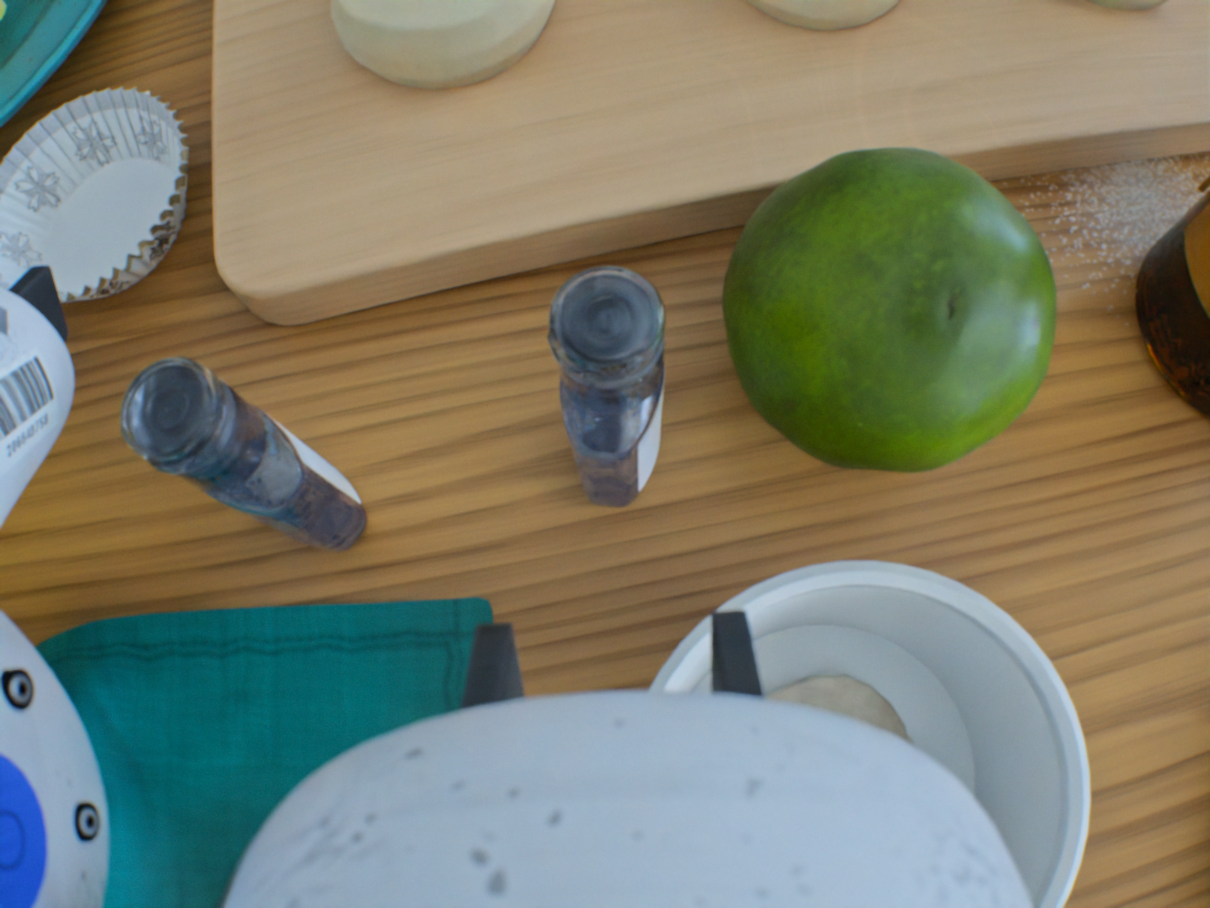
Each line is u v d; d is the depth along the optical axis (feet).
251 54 0.761
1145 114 0.714
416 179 0.710
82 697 0.595
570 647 0.665
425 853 0.184
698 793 0.192
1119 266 0.742
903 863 0.184
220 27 0.774
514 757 0.207
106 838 0.286
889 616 0.580
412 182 0.710
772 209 0.553
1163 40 0.741
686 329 0.735
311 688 0.656
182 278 0.768
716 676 0.314
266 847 0.216
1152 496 0.681
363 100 0.737
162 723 0.643
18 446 0.458
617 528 0.689
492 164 0.712
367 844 0.192
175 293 0.764
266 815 0.629
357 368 0.735
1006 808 0.549
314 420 0.723
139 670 0.650
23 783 0.233
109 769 0.576
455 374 0.730
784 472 0.698
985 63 0.731
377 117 0.731
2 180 0.741
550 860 0.177
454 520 0.695
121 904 0.533
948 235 0.483
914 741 0.614
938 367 0.493
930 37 0.740
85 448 0.724
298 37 0.764
